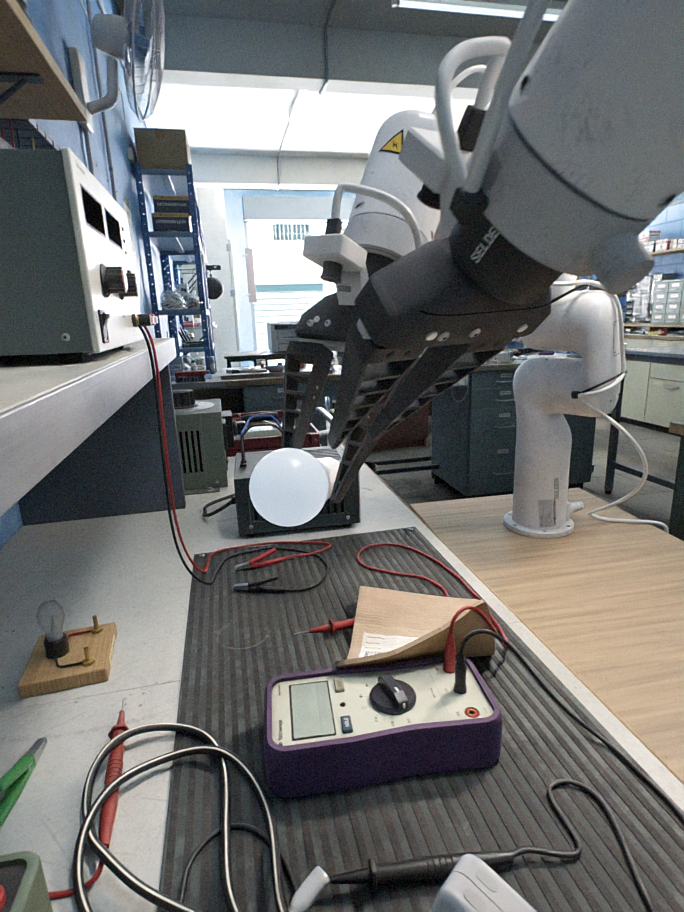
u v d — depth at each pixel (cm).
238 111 450.3
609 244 20.0
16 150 37.7
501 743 44.2
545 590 77.6
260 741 45.2
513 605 74.0
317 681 46.5
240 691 51.5
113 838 37.5
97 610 67.3
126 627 63.3
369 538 85.3
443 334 25.7
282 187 602.4
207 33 309.0
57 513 97.0
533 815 37.8
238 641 59.4
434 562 76.3
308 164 589.5
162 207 307.9
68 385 28.6
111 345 46.5
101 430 95.2
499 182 20.1
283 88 339.8
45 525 96.2
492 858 34.0
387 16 313.5
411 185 42.8
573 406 86.9
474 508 110.5
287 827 37.6
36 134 95.5
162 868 35.1
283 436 45.3
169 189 325.2
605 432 504.4
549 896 32.6
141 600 69.3
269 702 43.6
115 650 59.0
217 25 309.1
